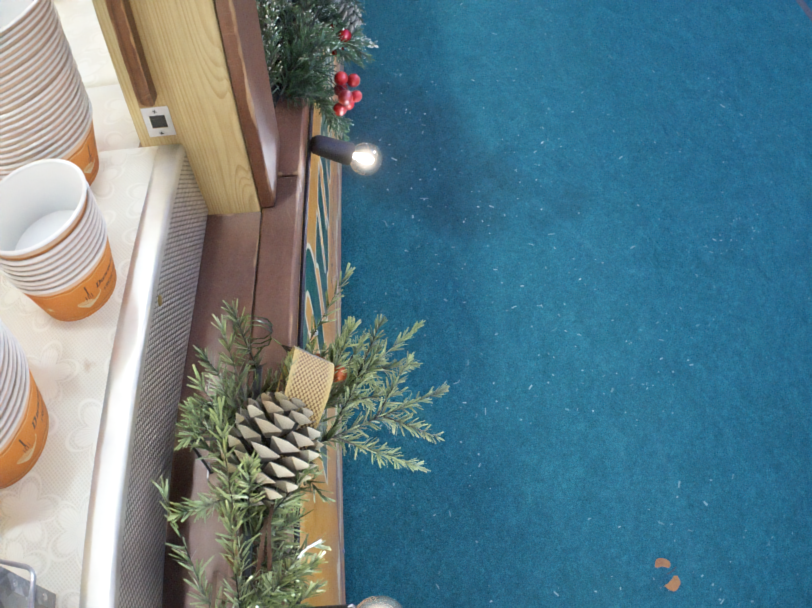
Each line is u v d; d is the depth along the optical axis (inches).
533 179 77.65
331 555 44.10
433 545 54.66
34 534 15.96
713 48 94.44
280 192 28.12
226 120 23.48
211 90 22.31
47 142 19.65
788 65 93.51
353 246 71.70
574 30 94.99
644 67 90.62
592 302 68.35
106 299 20.04
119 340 19.38
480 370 63.85
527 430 60.55
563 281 69.72
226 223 27.18
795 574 52.78
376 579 52.97
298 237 27.40
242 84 22.34
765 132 84.18
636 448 59.65
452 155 79.52
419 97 85.33
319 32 32.36
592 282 69.74
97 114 25.07
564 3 99.14
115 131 24.48
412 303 67.86
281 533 19.71
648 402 62.22
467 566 53.72
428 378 63.28
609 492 57.35
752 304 68.64
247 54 22.14
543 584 52.92
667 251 72.28
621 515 56.19
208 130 23.77
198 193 25.92
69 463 17.16
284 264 26.05
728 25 98.51
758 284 70.12
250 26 22.61
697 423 61.03
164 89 22.02
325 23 33.88
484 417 61.20
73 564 15.61
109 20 19.42
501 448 59.56
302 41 29.69
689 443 59.92
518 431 60.48
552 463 58.83
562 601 52.13
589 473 58.33
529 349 65.20
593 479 58.02
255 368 22.05
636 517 56.08
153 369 20.14
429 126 82.27
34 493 16.60
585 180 77.81
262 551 18.32
